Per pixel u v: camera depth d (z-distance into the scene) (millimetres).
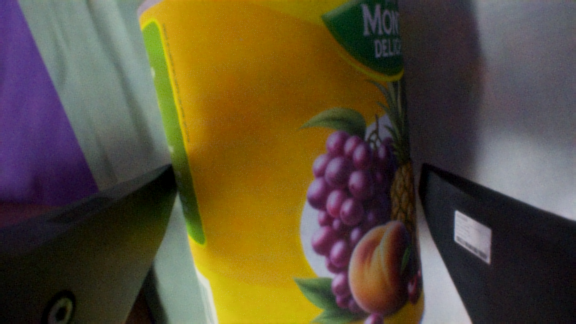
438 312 157
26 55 221
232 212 91
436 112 138
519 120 128
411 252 105
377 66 89
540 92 123
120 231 86
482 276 83
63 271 69
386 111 93
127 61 191
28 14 212
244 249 93
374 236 94
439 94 136
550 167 127
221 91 84
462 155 138
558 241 63
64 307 69
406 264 103
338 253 91
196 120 89
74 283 72
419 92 138
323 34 81
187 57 86
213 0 79
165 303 226
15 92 234
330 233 89
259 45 80
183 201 106
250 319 98
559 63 119
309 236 89
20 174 253
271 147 85
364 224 92
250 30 79
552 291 63
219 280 101
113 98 201
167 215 109
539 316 67
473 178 138
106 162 216
